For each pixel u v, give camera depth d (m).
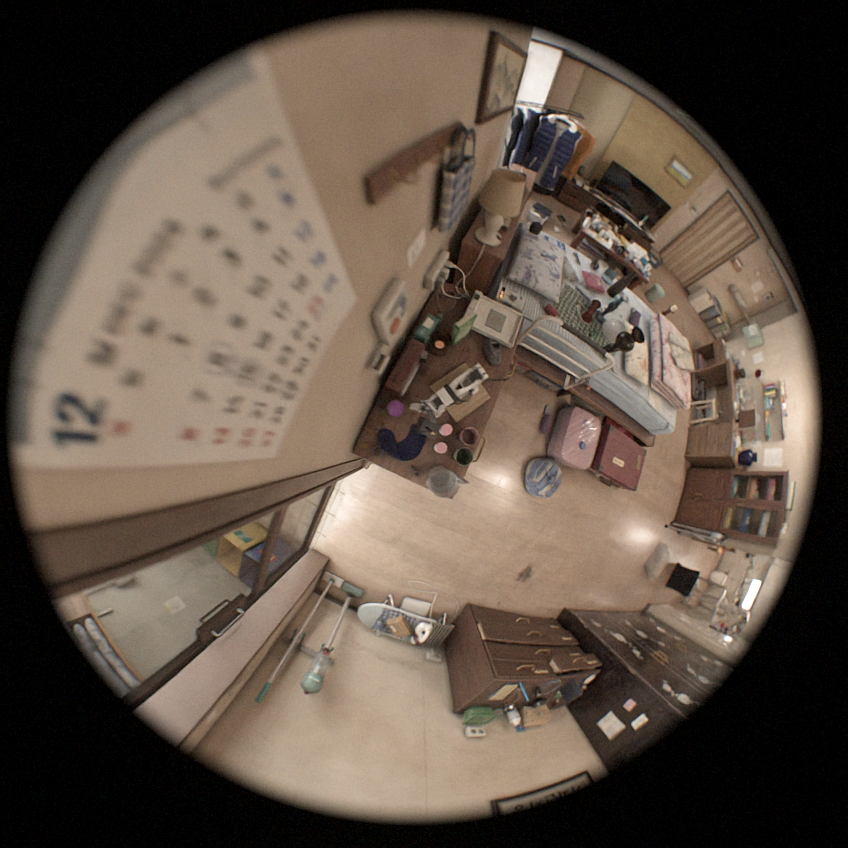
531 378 1.688
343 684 0.706
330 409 0.546
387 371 0.926
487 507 1.579
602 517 1.548
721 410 1.274
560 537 1.538
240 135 0.053
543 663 0.791
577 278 1.220
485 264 0.822
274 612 0.774
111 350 0.064
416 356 0.814
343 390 0.574
